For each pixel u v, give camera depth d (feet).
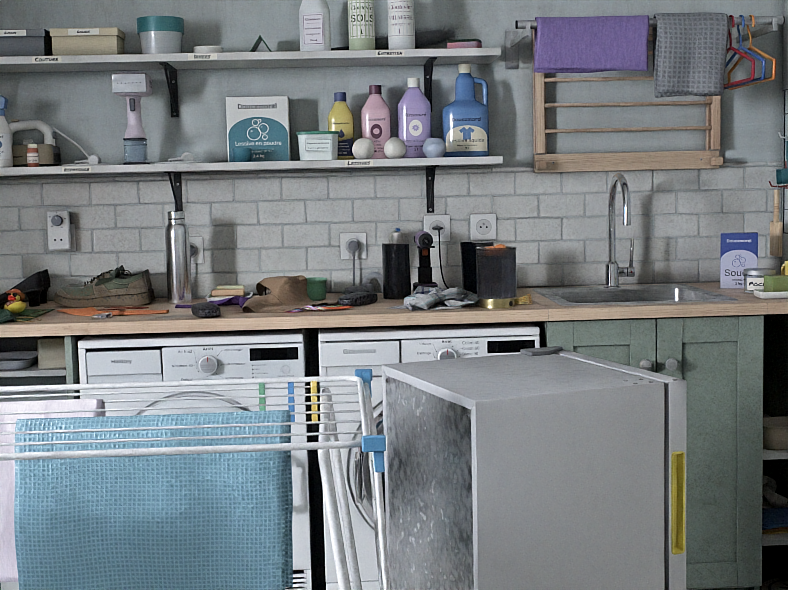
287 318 10.207
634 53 11.201
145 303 11.511
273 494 5.859
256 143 11.768
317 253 12.286
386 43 11.862
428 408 7.572
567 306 10.506
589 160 12.281
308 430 11.030
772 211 12.508
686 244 12.488
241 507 5.861
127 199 12.127
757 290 10.997
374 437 5.094
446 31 11.907
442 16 12.122
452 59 11.691
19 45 11.291
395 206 12.283
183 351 10.239
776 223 12.074
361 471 10.283
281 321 10.207
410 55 11.338
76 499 5.792
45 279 11.900
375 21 12.091
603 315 10.354
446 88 12.196
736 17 11.278
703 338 10.491
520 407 6.997
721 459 10.636
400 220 12.303
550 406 7.071
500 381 7.527
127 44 11.980
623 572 7.362
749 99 12.377
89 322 10.140
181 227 11.539
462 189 12.303
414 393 7.787
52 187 12.074
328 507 5.219
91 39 11.322
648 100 12.321
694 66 11.223
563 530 7.177
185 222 12.182
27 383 12.263
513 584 7.082
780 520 11.080
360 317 10.241
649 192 12.416
